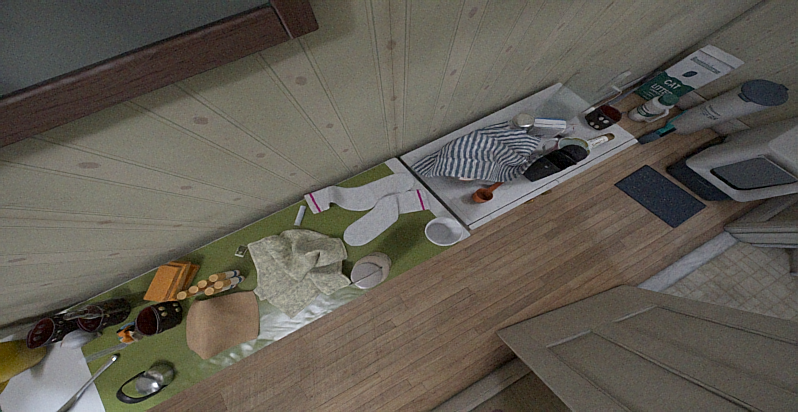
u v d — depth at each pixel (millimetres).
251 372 1149
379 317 1213
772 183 1095
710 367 639
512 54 438
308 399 1112
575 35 491
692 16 777
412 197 581
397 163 614
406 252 544
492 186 589
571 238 1318
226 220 519
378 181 595
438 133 654
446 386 1118
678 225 1318
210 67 186
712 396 572
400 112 440
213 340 449
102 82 161
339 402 1106
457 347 1166
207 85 218
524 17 351
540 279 1255
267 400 1113
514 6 318
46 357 492
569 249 1300
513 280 1257
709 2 723
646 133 1510
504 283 1253
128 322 509
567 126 616
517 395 955
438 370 1138
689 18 782
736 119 1399
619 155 1467
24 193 231
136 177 281
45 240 307
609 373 726
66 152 214
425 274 1273
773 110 1273
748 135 1214
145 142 243
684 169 1330
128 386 473
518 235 1328
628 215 1352
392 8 235
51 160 214
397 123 477
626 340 834
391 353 1163
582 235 1322
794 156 1010
